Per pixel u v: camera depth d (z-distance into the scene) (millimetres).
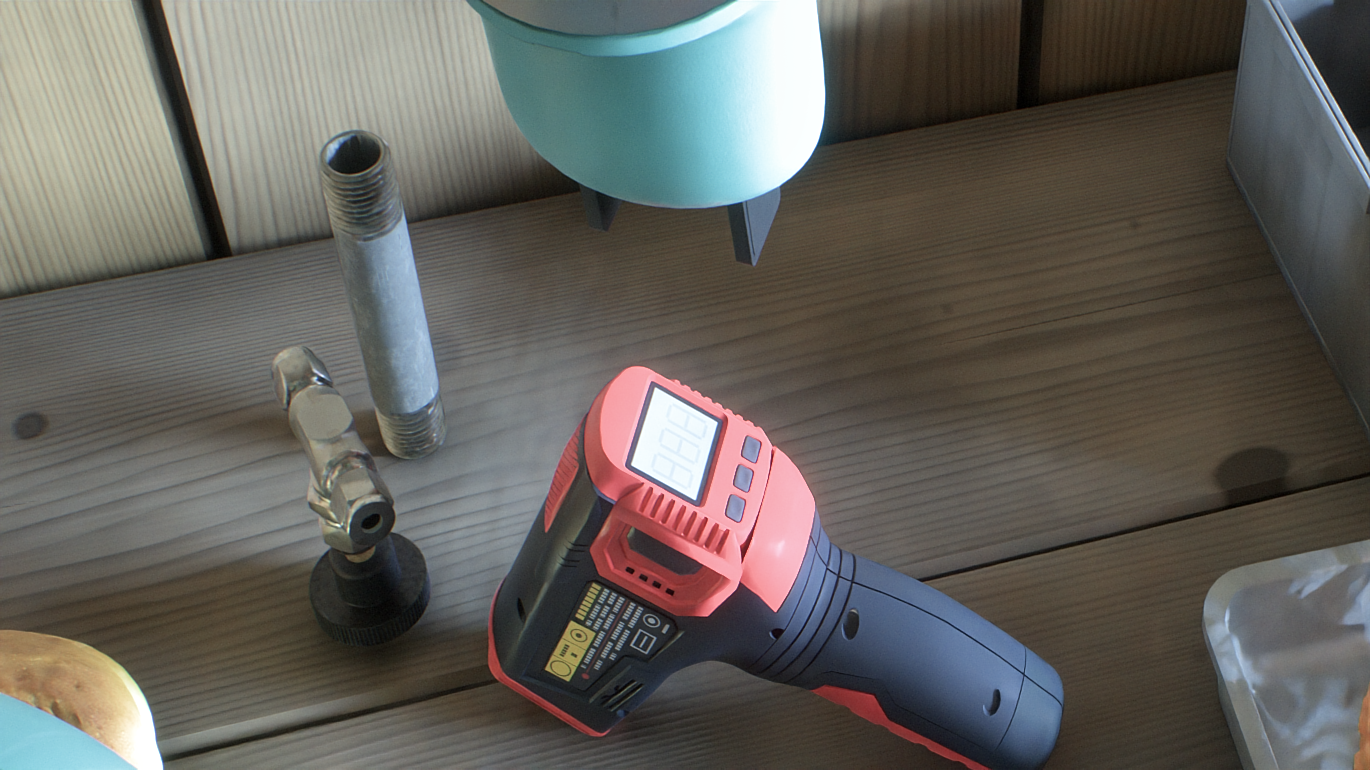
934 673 599
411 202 757
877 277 751
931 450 708
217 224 740
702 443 572
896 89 790
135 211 725
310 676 644
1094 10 794
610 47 406
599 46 406
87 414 695
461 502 684
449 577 667
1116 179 786
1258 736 608
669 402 573
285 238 750
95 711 579
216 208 734
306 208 745
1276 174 750
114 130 702
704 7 406
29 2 663
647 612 586
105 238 728
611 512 559
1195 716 655
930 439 711
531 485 690
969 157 788
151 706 635
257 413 700
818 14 756
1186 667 665
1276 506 703
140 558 665
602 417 558
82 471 682
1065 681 659
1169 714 654
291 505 680
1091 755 644
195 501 678
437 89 729
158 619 652
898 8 765
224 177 726
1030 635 668
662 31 406
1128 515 698
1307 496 706
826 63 772
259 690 640
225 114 710
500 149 753
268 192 735
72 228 722
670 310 736
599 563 573
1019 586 678
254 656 647
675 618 586
